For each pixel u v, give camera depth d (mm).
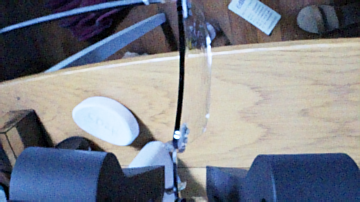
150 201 110
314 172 64
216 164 438
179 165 452
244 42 1113
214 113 400
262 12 1048
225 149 423
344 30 1020
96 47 750
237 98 384
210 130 413
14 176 53
